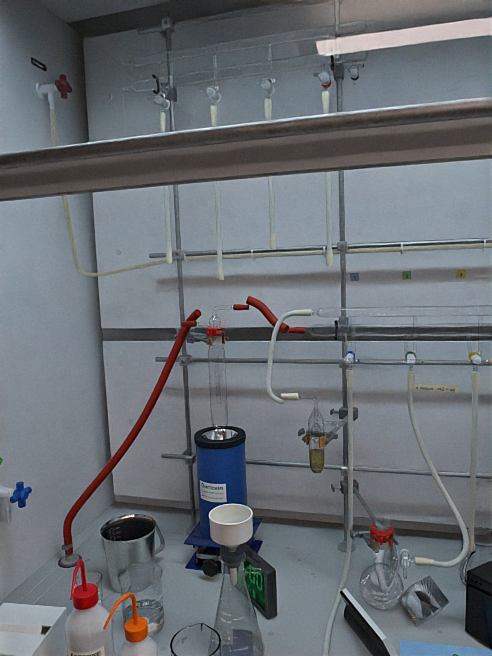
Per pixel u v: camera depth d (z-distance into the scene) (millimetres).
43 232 1212
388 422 1226
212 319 1314
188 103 1260
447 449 1197
